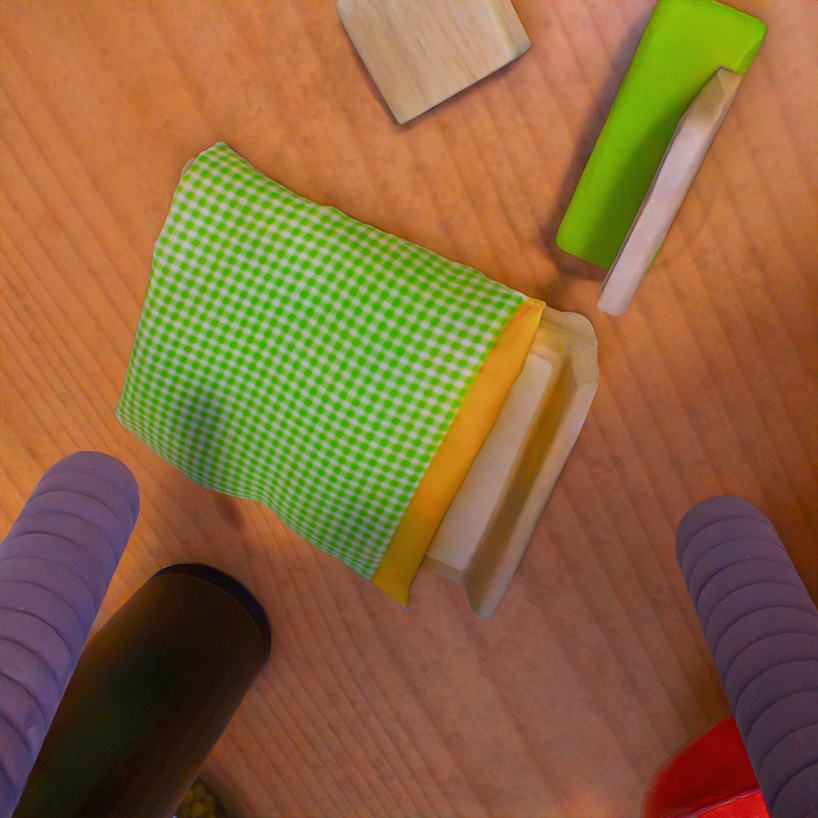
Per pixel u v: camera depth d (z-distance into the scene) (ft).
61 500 0.561
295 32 1.065
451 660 1.347
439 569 1.216
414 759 1.439
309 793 1.529
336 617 1.374
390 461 1.086
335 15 1.046
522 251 1.091
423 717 1.402
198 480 1.233
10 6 1.146
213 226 1.103
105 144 1.183
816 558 1.138
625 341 1.099
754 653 0.511
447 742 1.408
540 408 1.089
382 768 1.464
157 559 1.425
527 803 1.412
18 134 1.211
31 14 1.143
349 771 1.486
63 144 1.199
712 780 0.935
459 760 1.415
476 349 1.039
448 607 1.313
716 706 1.257
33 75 1.173
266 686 1.464
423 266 1.067
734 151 0.989
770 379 1.070
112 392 1.328
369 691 1.411
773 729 0.473
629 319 1.088
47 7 1.134
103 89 1.155
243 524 1.355
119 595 1.475
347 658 1.398
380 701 1.413
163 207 1.195
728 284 1.043
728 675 0.523
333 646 1.397
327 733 1.467
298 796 1.539
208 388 1.141
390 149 1.087
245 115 1.119
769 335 1.052
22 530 0.540
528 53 1.007
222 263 1.104
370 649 1.380
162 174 1.177
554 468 1.064
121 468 0.609
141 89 1.142
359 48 0.952
